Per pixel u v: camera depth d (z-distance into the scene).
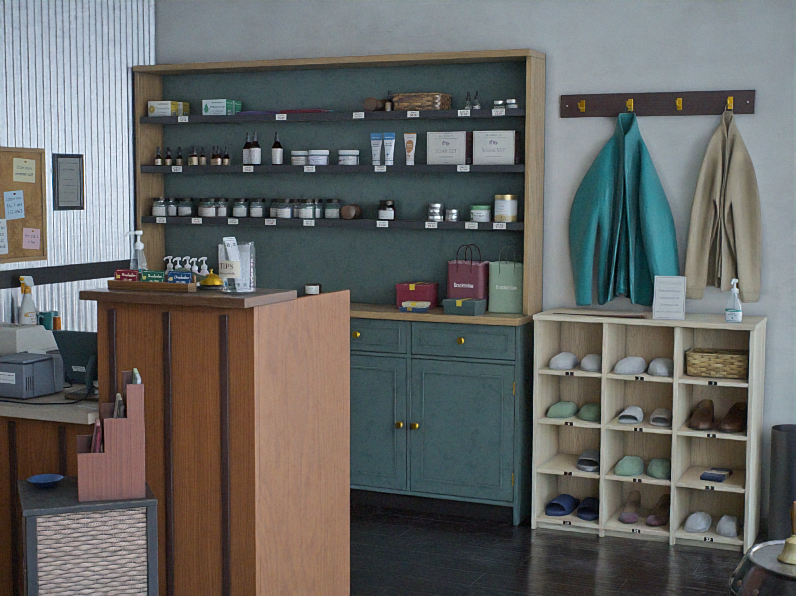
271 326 3.644
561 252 5.455
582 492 5.482
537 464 5.216
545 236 5.478
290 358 3.761
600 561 4.777
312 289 5.797
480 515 5.387
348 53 5.791
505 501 5.298
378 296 5.804
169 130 6.196
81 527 3.236
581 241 5.273
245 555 3.629
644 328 5.308
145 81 6.052
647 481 5.016
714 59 5.120
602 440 5.075
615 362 5.188
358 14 5.754
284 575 3.782
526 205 5.257
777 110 5.036
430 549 4.926
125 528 3.275
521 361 5.242
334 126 5.823
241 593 3.646
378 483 5.531
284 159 5.946
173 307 3.658
